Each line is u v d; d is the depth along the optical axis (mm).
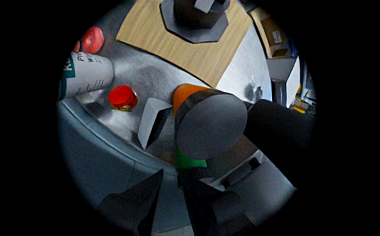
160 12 109
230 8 111
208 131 75
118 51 145
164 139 317
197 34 151
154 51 164
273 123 99
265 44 706
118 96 152
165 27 136
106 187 93
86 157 94
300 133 51
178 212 163
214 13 84
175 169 329
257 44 186
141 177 186
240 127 83
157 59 185
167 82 222
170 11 108
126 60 165
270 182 111
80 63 60
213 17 96
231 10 115
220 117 70
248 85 269
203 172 151
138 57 170
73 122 97
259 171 152
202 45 175
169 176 272
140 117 255
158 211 133
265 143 111
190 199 51
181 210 175
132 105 229
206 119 68
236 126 80
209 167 274
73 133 88
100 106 193
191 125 68
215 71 216
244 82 260
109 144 171
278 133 86
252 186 136
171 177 275
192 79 230
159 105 198
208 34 153
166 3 93
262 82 273
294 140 58
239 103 67
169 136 314
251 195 121
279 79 400
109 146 167
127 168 172
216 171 244
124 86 172
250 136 156
